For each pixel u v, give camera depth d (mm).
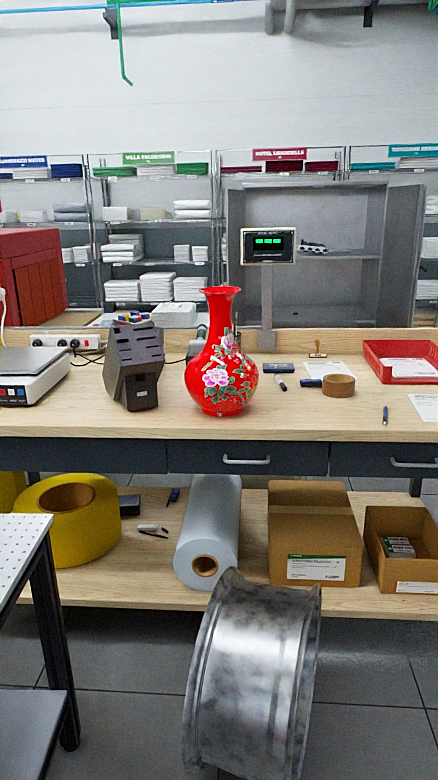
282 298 4071
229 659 1161
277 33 4799
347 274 3967
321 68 4872
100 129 5208
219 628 1213
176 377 1773
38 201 5507
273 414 1443
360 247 3889
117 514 1904
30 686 1594
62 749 1404
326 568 1641
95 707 1521
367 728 1442
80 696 1556
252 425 1374
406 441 1335
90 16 4866
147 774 1338
